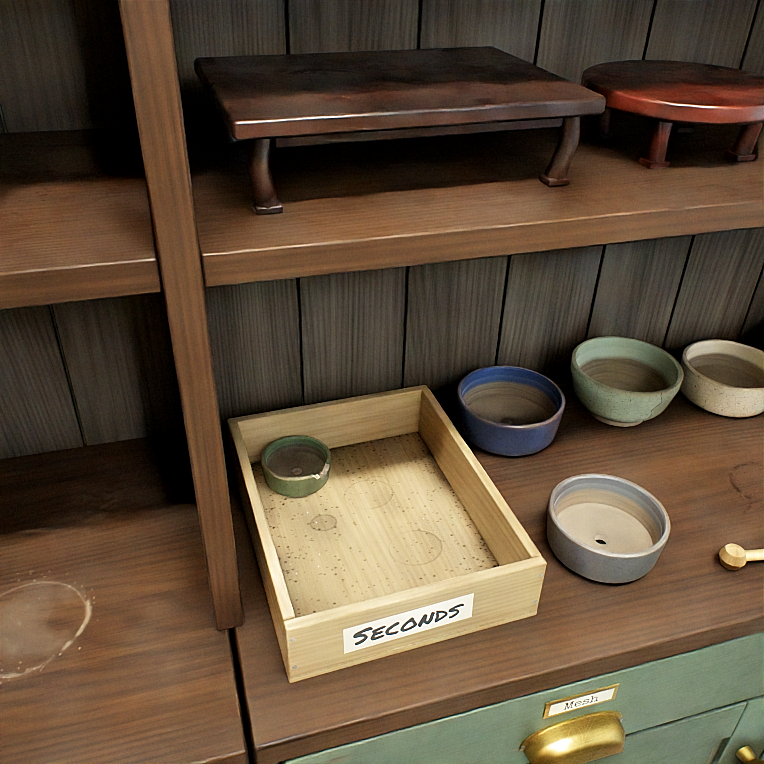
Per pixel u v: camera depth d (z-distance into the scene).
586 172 0.542
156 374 0.736
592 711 0.612
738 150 0.569
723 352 0.880
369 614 0.529
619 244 0.813
